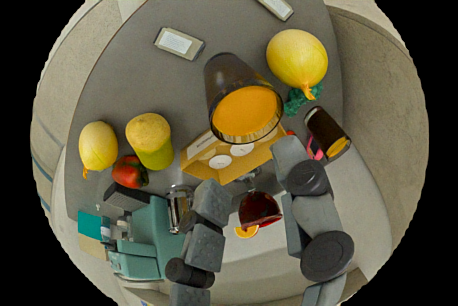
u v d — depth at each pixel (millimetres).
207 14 149
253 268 418
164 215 414
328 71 251
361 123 311
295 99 260
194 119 274
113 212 534
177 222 349
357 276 133
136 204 390
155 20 135
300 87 174
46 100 532
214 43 184
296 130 367
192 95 238
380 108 194
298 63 148
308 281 281
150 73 191
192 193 435
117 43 137
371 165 323
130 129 186
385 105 171
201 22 157
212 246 54
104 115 209
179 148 319
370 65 162
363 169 382
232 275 433
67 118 872
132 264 209
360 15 95
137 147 191
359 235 276
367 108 250
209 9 144
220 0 136
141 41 151
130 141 184
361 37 136
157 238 335
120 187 338
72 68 599
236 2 142
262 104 152
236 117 157
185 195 411
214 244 55
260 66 226
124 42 141
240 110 151
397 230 117
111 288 461
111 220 634
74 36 396
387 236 174
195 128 290
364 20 95
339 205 384
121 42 138
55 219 405
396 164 175
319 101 310
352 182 391
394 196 186
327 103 321
